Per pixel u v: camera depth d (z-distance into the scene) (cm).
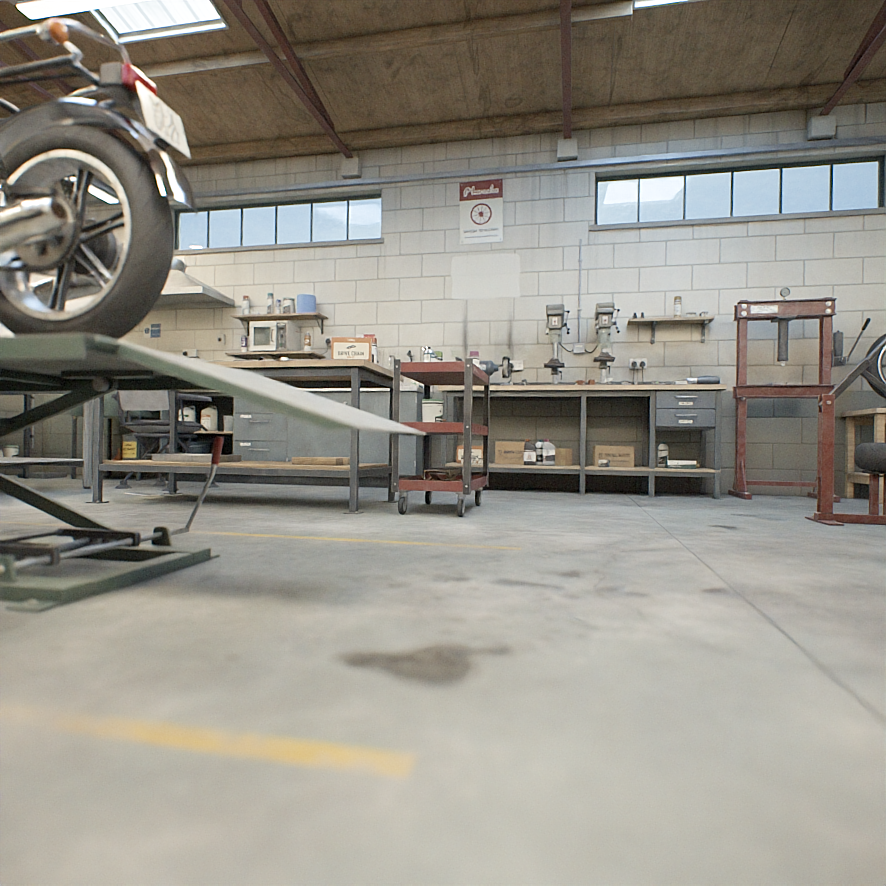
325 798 65.8
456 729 82.2
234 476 569.6
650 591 163.5
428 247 585.3
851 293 507.5
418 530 273.3
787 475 517.0
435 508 369.8
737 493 494.3
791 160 524.8
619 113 520.4
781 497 500.1
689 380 477.4
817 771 72.9
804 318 491.8
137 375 192.5
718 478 471.7
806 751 77.7
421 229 587.0
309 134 581.7
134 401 479.9
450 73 498.8
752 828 61.7
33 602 137.3
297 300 592.6
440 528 281.1
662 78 492.0
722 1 422.6
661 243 539.8
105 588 153.0
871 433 503.6
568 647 116.7
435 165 584.4
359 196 613.2
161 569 173.8
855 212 504.4
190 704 88.7
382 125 564.0
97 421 371.3
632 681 100.1
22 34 162.8
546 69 489.4
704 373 531.5
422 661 107.9
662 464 515.5
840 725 85.2
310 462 362.3
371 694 93.3
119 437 657.4
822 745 79.4
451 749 76.8
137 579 164.2
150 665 103.9
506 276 568.7
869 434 503.9
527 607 145.2
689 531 284.2
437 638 120.8
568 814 63.6
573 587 166.7
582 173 554.8
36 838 58.4
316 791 67.1
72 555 163.8
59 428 673.8
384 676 100.6
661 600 154.0
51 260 165.6
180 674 100.1
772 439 519.6
